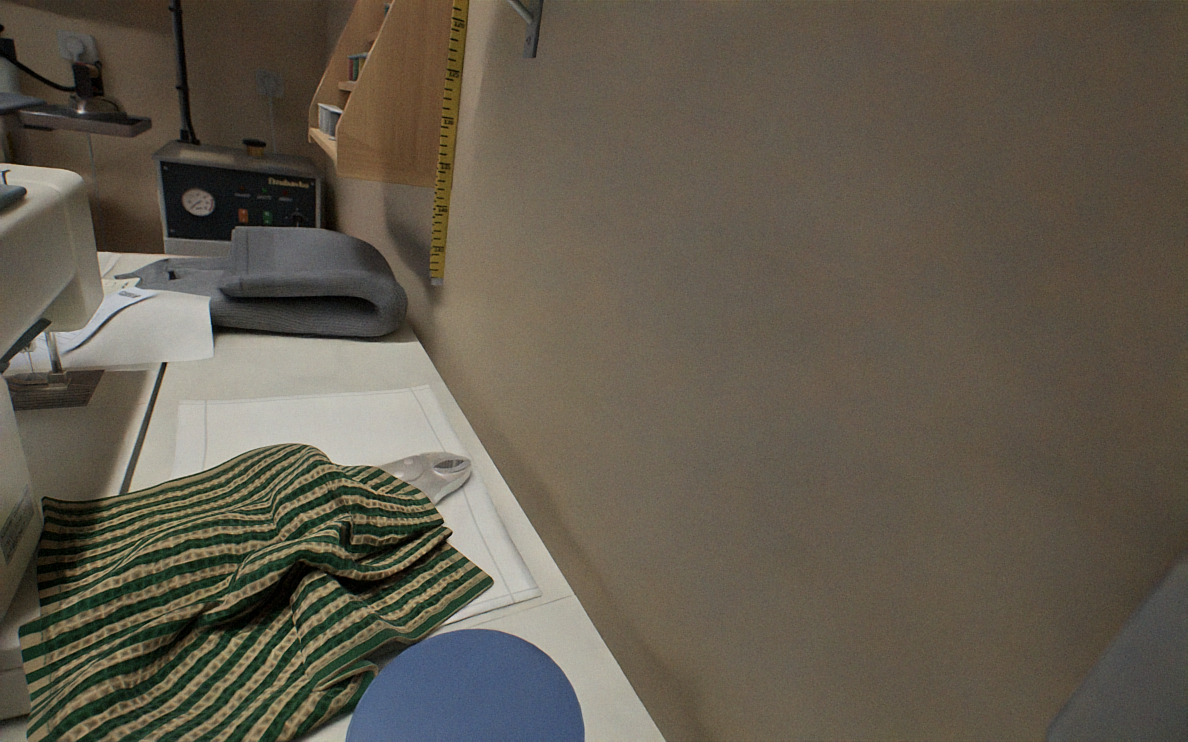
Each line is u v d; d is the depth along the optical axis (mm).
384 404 600
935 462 204
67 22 1577
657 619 359
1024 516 181
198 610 312
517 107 521
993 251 185
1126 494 159
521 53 509
